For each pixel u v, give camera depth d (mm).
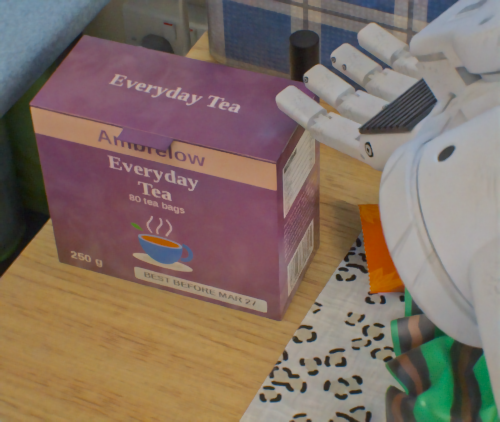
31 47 880
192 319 869
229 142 787
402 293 879
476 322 500
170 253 859
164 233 849
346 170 963
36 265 906
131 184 830
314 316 867
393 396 753
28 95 1602
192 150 792
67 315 874
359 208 911
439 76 606
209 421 812
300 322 865
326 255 906
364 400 819
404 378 788
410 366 785
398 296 877
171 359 847
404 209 496
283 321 866
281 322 865
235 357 846
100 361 847
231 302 870
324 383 829
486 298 474
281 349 850
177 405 821
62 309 878
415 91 703
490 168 479
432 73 610
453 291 494
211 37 1037
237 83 824
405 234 494
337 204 939
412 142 519
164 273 875
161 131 795
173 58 843
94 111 810
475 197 481
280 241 820
